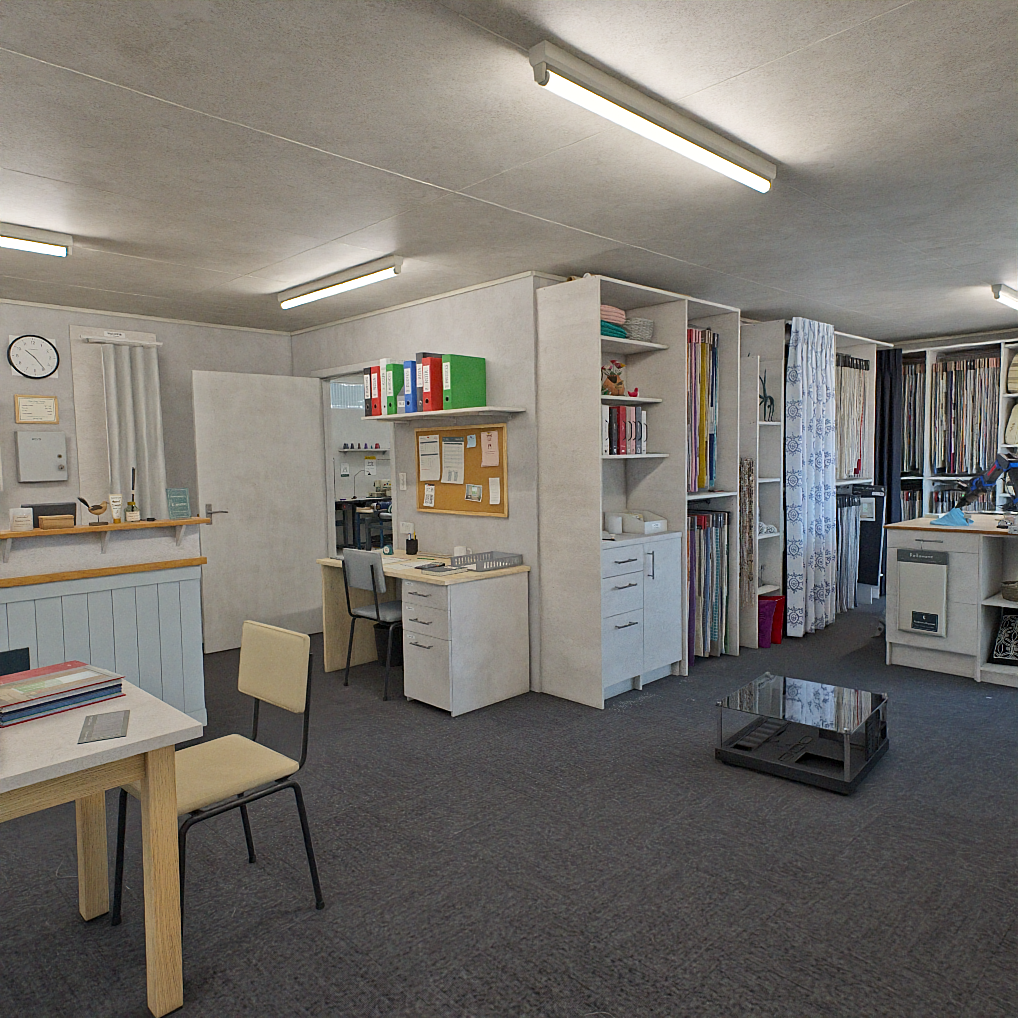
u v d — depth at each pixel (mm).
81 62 1998
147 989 1951
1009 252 4120
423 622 4060
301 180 2823
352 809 3000
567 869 2542
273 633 2416
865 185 3005
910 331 6796
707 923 2249
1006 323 6504
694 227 3492
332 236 3530
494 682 4230
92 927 2303
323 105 2233
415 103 2227
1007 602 4434
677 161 2702
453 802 3040
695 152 2417
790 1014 1896
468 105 2244
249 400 5553
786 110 2328
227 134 2426
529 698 4305
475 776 3279
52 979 2084
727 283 4667
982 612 4504
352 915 2317
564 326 4123
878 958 2098
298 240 3589
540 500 4332
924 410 6952
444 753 3537
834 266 4307
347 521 11420
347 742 3699
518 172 2772
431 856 2639
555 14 1798
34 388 4957
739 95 2222
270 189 2913
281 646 2373
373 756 3520
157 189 2908
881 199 3178
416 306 4999
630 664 4313
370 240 3602
